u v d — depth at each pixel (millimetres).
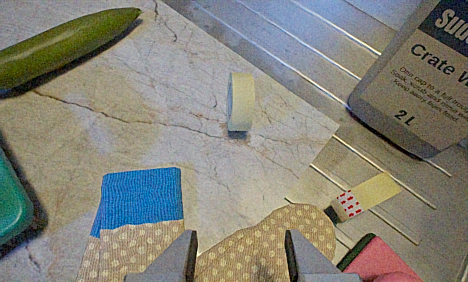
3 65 265
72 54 298
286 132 308
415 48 234
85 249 236
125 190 249
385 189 233
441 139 275
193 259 138
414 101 266
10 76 270
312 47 371
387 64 259
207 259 239
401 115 285
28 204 215
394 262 245
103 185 251
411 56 240
